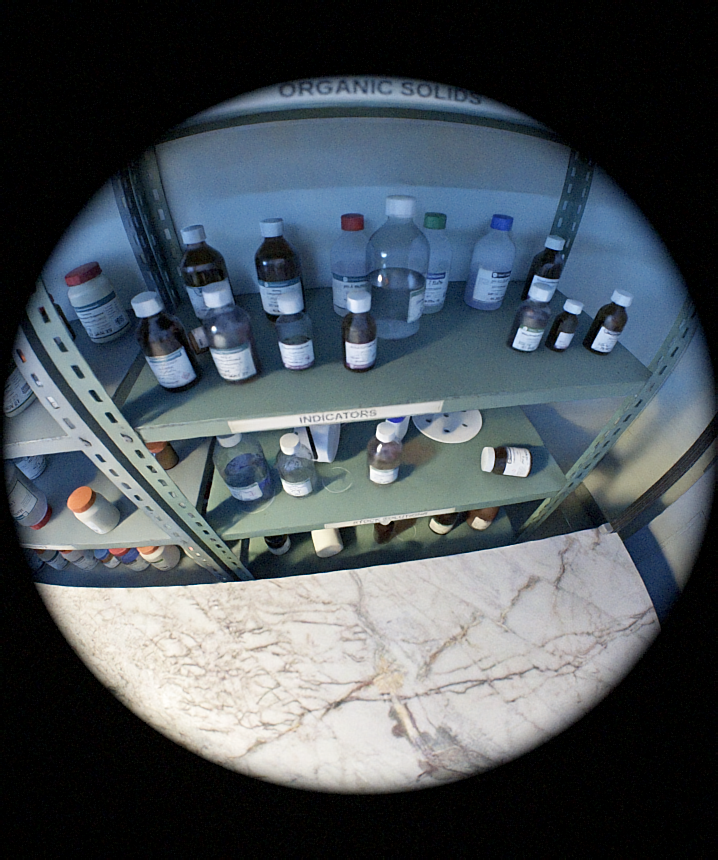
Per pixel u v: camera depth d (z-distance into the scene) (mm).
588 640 468
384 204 574
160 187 483
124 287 608
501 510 1060
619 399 1129
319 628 498
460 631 493
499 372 473
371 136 483
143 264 578
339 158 505
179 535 628
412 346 519
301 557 957
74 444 401
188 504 544
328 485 735
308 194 544
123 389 469
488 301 589
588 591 524
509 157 522
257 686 438
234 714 410
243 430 429
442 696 430
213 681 439
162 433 412
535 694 422
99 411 363
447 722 406
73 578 875
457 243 646
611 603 506
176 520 593
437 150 509
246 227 570
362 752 381
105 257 554
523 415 889
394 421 719
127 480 471
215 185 506
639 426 1240
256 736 391
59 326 273
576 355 509
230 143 459
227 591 535
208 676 443
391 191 557
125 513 679
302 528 678
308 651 475
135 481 476
